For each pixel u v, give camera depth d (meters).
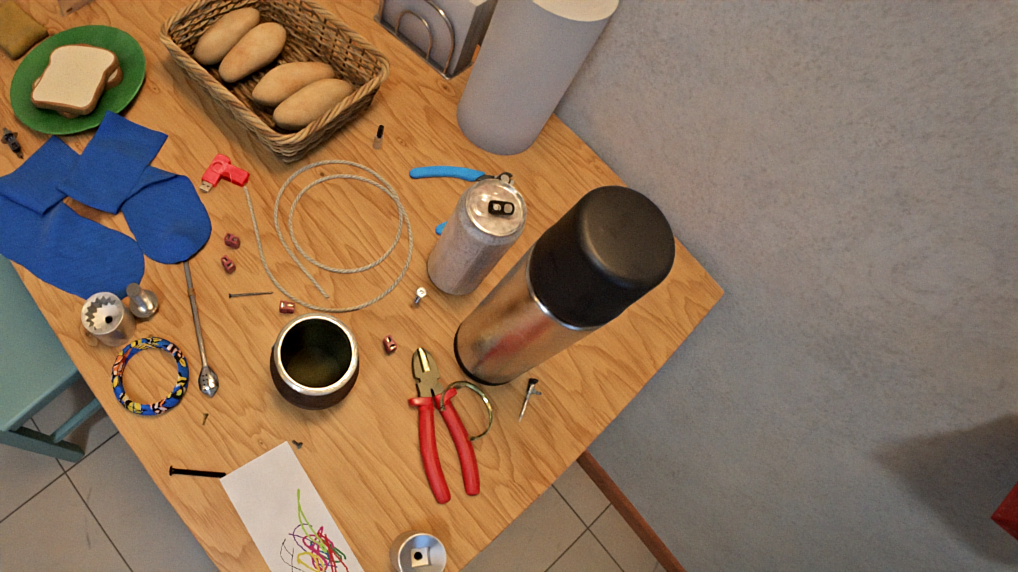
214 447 0.575
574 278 0.352
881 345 0.515
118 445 1.304
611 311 0.363
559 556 1.241
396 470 0.571
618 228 0.335
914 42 0.367
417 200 0.664
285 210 0.657
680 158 0.606
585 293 0.353
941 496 0.554
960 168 0.387
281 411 0.587
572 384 0.600
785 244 0.548
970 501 0.532
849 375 0.565
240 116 0.646
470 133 0.681
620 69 0.601
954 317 0.447
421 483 0.567
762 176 0.528
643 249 0.331
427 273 0.636
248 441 0.578
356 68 0.681
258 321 0.616
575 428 0.586
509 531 1.259
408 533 0.531
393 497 0.563
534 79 0.551
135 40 0.709
